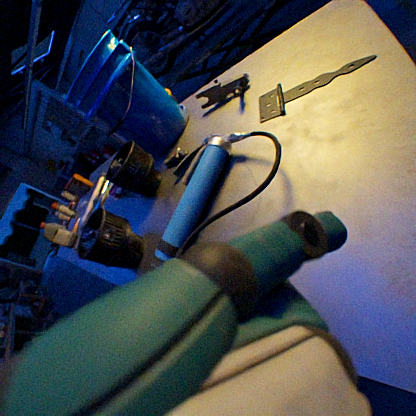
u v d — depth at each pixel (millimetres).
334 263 201
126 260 478
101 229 420
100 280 2505
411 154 178
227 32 1393
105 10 3072
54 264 5198
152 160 552
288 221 52
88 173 5904
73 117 3784
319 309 194
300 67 360
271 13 1227
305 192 261
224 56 2013
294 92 345
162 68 2084
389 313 149
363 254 183
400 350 133
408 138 185
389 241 170
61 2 4219
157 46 1882
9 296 3717
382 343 144
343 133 248
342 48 298
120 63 452
